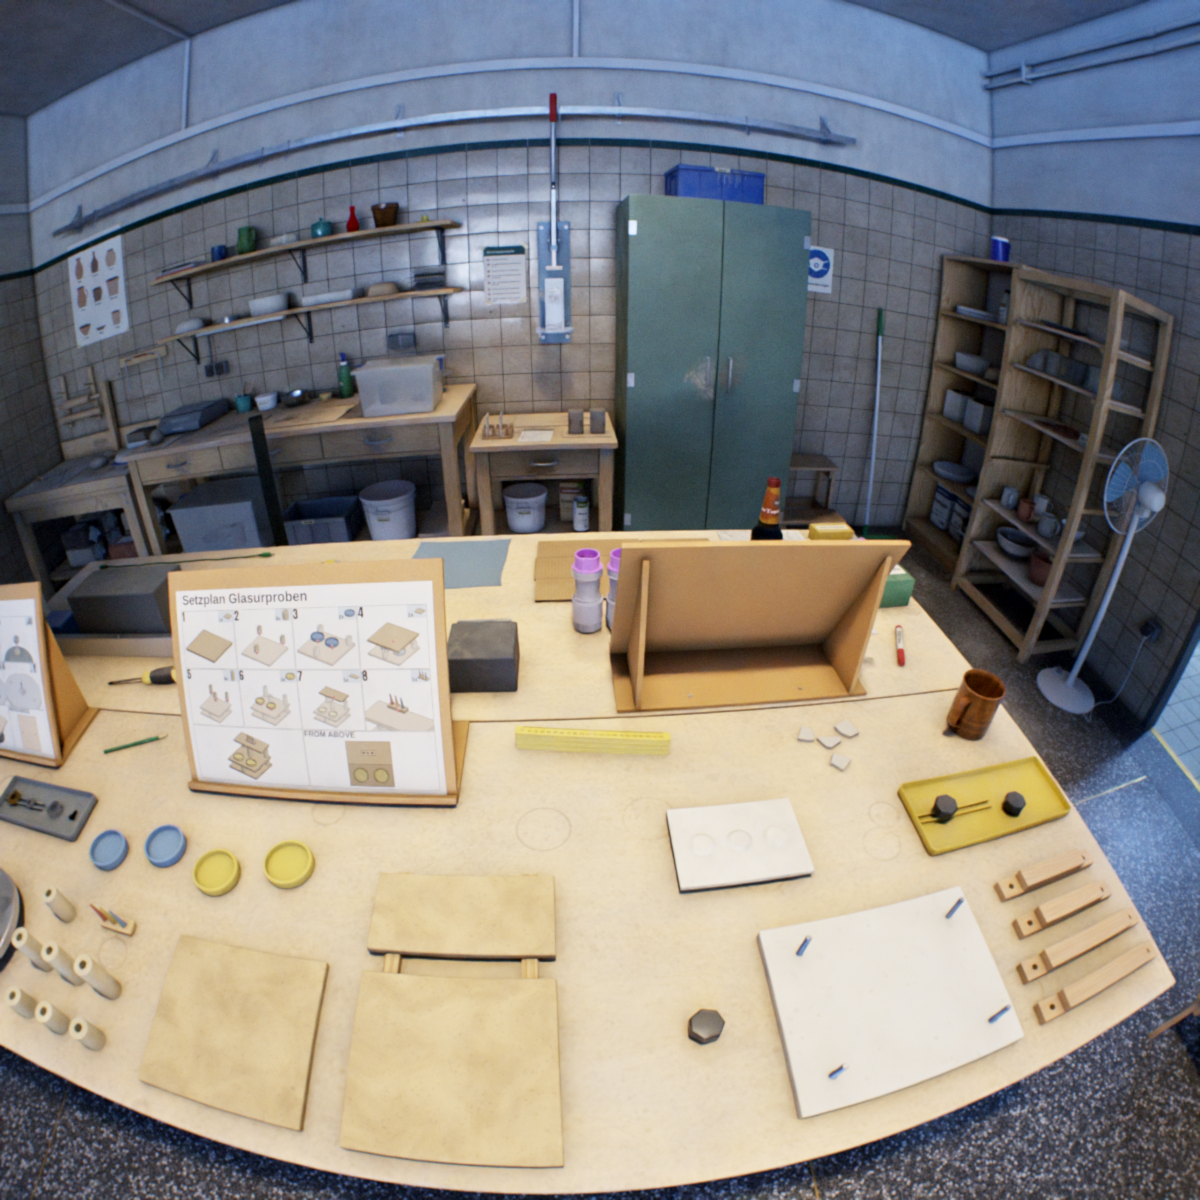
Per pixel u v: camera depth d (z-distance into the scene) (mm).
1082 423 2182
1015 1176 619
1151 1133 554
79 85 1563
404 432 2407
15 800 651
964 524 2926
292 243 2258
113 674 1000
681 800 805
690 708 968
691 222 2122
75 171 1897
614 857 724
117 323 2500
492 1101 427
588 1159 389
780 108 2235
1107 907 540
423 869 698
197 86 1835
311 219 2416
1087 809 1544
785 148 2361
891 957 550
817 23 1921
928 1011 479
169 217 2241
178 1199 575
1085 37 1189
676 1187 789
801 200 2516
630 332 2367
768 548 822
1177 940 988
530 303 2778
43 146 1722
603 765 865
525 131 2292
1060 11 1154
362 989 523
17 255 1966
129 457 2282
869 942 572
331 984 542
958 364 2809
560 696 1000
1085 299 1905
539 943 593
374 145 2248
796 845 705
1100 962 473
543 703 985
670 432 2613
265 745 774
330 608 769
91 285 2330
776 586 914
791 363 2460
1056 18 1221
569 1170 378
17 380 2274
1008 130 2032
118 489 2376
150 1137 683
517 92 2170
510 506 2929
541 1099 432
